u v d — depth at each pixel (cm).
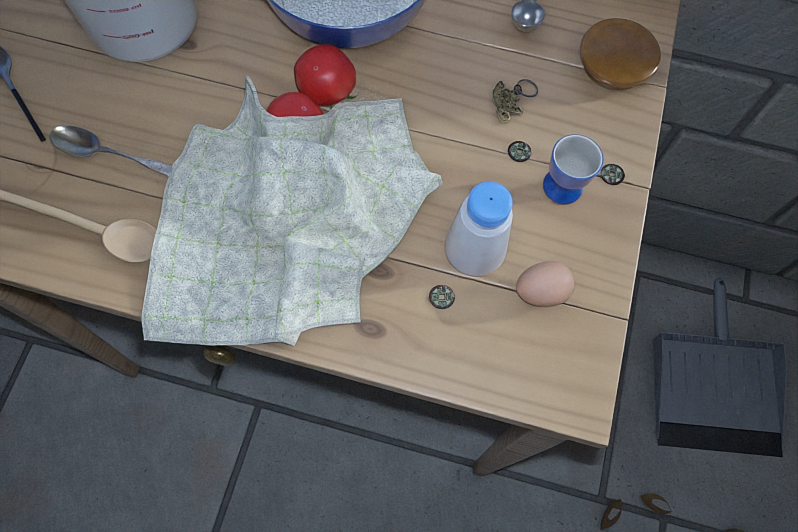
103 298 67.7
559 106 76.6
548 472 134.3
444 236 70.8
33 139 73.8
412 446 135.9
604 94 77.3
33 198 71.3
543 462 134.9
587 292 69.0
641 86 77.8
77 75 76.7
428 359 66.2
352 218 67.0
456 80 77.6
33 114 74.9
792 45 91.2
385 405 138.2
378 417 137.3
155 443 134.6
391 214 69.3
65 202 71.3
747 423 138.0
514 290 69.1
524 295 65.7
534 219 71.7
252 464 133.6
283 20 73.5
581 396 65.3
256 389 138.8
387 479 133.2
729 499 133.2
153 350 141.1
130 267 68.9
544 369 66.1
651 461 135.4
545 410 64.7
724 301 141.3
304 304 65.2
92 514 129.8
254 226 68.7
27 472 132.2
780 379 139.2
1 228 70.1
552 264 66.0
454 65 78.3
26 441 134.3
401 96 76.7
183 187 70.1
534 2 79.0
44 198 71.4
